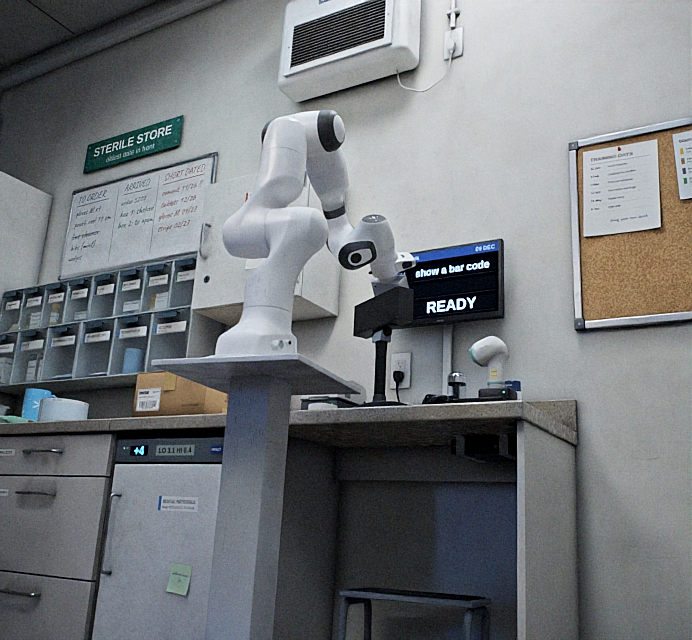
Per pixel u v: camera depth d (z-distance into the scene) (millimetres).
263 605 1484
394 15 2634
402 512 2283
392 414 1824
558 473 1896
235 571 1475
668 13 2267
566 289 2204
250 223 1687
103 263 3310
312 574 2231
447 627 2120
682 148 2121
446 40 2667
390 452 2302
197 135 3231
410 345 2423
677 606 1842
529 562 1629
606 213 2186
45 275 3523
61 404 2632
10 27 3889
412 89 2646
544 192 2323
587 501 2017
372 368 2473
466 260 2318
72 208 3537
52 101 3897
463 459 2176
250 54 3196
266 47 3156
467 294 2285
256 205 1704
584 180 2248
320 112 1838
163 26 3572
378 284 2223
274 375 1570
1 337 3212
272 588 1523
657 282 2061
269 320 1600
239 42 3254
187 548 2048
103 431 2330
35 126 3917
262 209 1702
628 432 2010
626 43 2313
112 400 3064
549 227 2284
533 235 2304
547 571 1739
